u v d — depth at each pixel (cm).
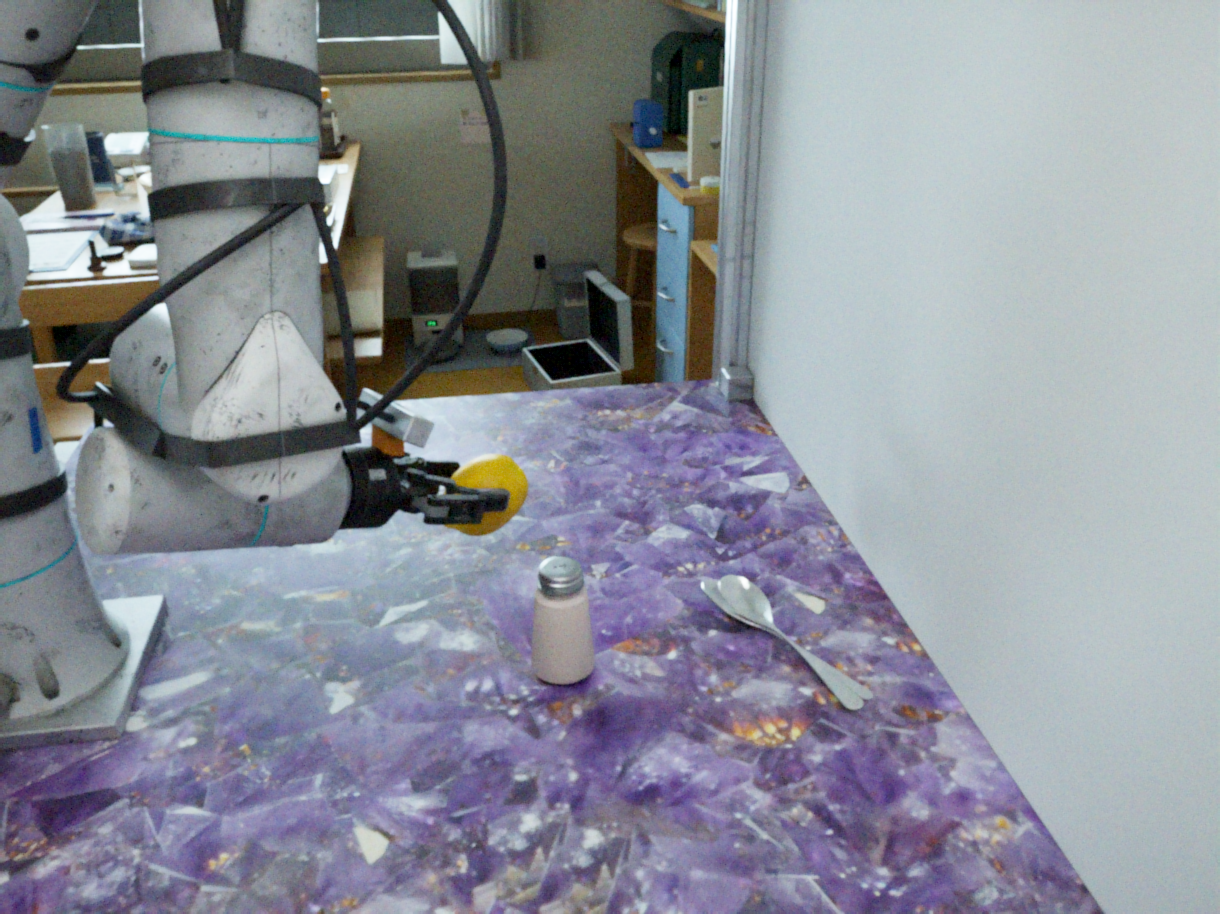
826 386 114.6
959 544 86.1
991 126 75.8
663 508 117.4
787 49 118.5
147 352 74.0
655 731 85.2
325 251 65.8
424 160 349.7
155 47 60.1
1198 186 55.2
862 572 105.7
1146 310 60.3
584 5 335.8
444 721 86.4
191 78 59.1
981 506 81.8
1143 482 61.8
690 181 274.0
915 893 70.7
